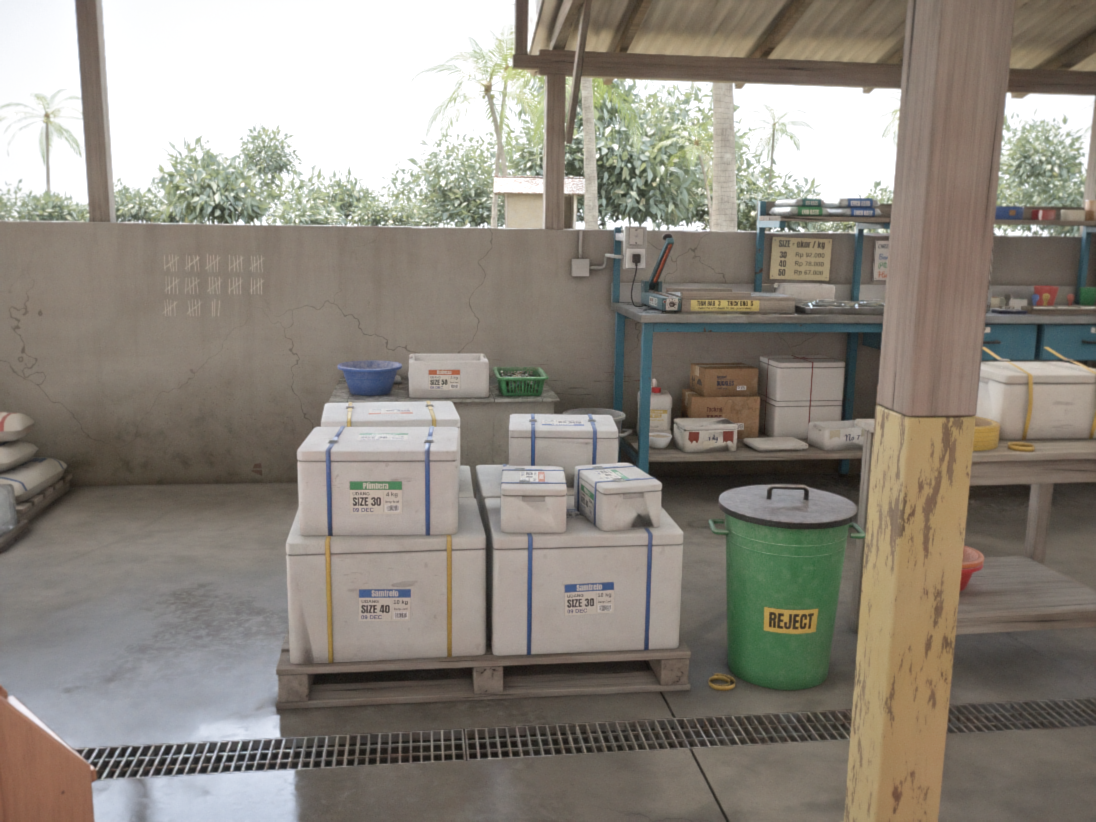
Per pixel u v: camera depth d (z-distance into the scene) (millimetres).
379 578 2507
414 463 2498
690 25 4528
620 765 2279
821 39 4685
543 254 4642
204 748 2354
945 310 1180
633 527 2608
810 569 2577
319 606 2498
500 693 2585
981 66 1131
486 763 2279
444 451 2499
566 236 4641
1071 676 2770
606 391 4801
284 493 4497
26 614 3091
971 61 1129
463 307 4639
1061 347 4358
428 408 3052
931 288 1173
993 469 2571
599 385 4791
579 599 2582
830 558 2593
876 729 1291
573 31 4567
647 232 4687
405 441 2593
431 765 2268
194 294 4476
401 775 2225
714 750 2351
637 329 4765
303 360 4591
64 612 3111
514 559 2541
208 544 3779
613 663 2808
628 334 4764
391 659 2552
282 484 4649
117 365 4490
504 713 2513
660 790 2181
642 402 4163
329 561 2479
